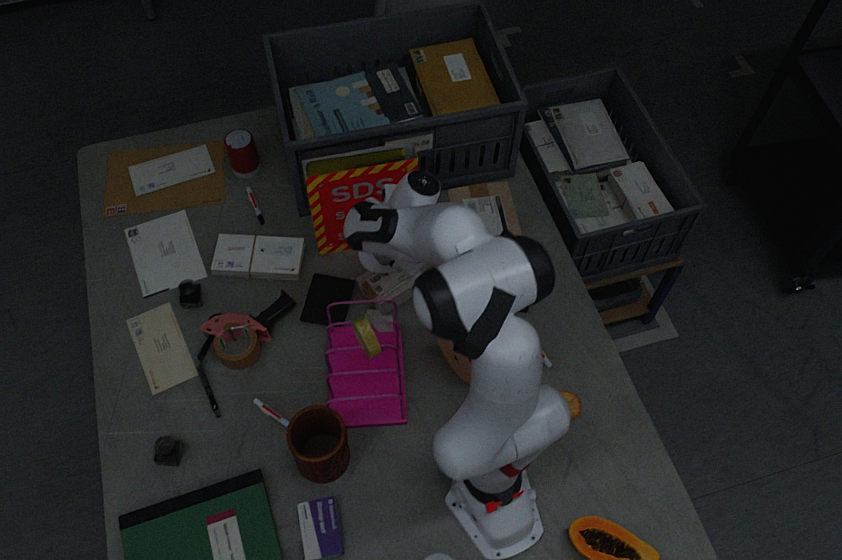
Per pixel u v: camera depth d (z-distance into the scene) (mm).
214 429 1655
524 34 3498
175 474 1601
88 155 2077
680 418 2492
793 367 2593
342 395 1681
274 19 3548
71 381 2556
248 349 1697
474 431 1213
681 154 3108
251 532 1513
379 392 1685
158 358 1745
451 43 2023
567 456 1625
